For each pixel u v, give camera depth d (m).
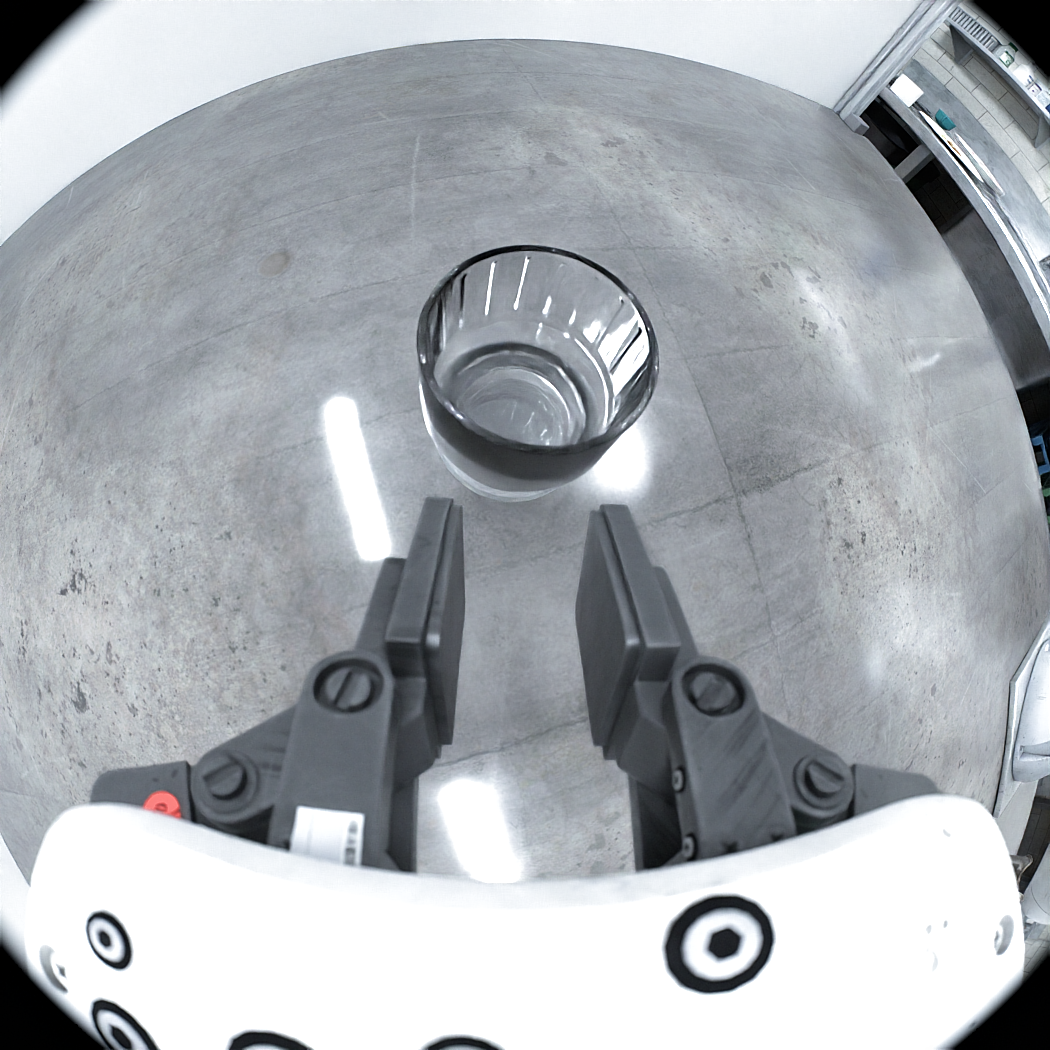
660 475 0.237
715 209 0.282
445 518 0.082
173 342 0.206
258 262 0.222
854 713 0.237
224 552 0.197
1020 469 0.329
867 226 0.328
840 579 0.248
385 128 0.252
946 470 0.287
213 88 0.225
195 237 0.217
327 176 0.238
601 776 0.208
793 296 0.279
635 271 0.257
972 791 0.252
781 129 0.339
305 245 0.228
